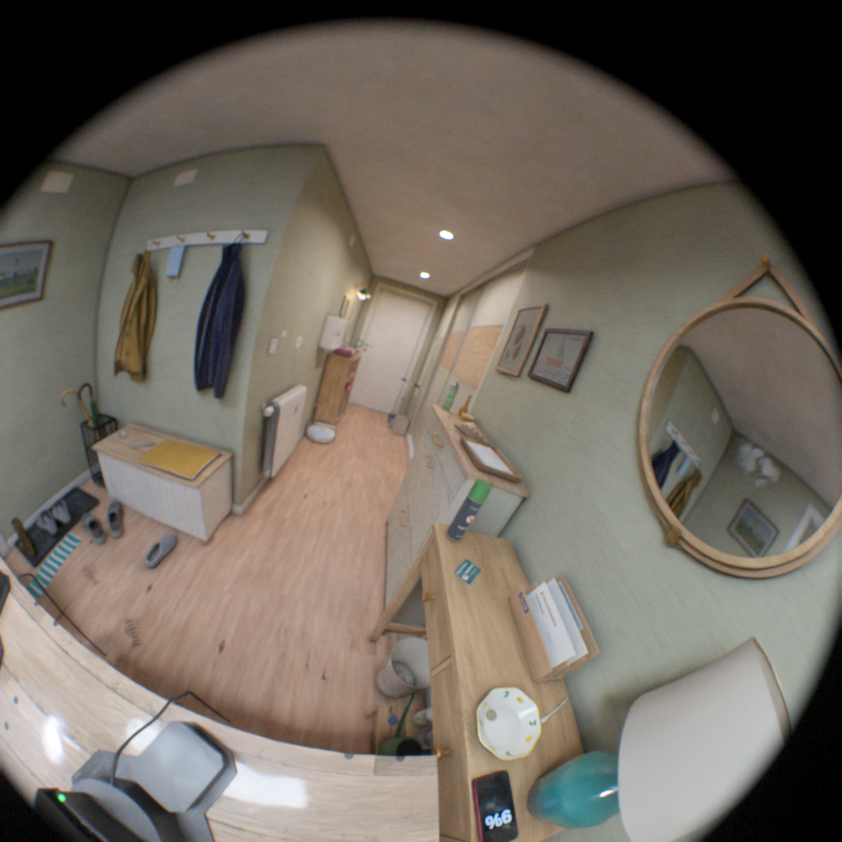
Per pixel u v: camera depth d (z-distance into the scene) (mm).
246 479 1589
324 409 3047
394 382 4290
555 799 150
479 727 310
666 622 272
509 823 157
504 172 497
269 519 1698
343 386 2898
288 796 171
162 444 1176
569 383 720
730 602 152
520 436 1000
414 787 217
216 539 1400
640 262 357
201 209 638
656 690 160
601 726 284
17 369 380
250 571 1321
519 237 1013
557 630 461
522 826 150
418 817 173
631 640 332
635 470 448
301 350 1817
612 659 355
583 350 652
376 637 1185
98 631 646
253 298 963
